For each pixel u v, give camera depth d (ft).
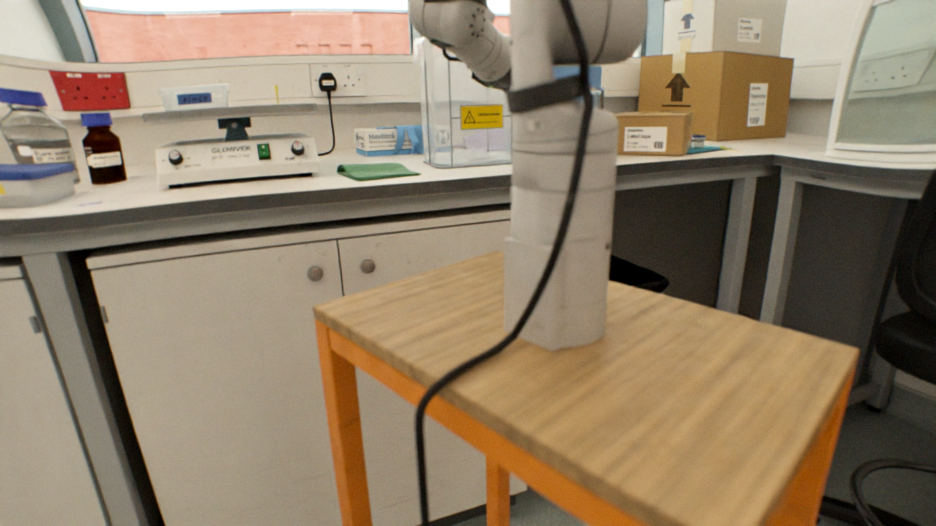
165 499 3.022
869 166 3.174
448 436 3.679
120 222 2.373
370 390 3.334
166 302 2.716
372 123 5.054
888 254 5.102
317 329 1.863
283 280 2.919
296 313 3.002
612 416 1.161
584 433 1.105
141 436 2.861
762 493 0.906
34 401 2.603
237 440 3.092
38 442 2.670
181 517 3.095
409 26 6.315
